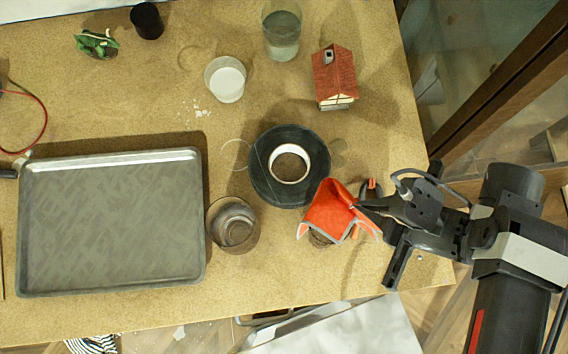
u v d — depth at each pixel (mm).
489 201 505
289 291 770
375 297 844
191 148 805
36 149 828
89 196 806
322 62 800
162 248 784
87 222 794
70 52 877
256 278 775
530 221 424
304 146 791
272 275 777
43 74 865
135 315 759
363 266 782
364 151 833
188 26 893
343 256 786
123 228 792
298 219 801
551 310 1595
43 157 825
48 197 804
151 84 862
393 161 829
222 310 762
